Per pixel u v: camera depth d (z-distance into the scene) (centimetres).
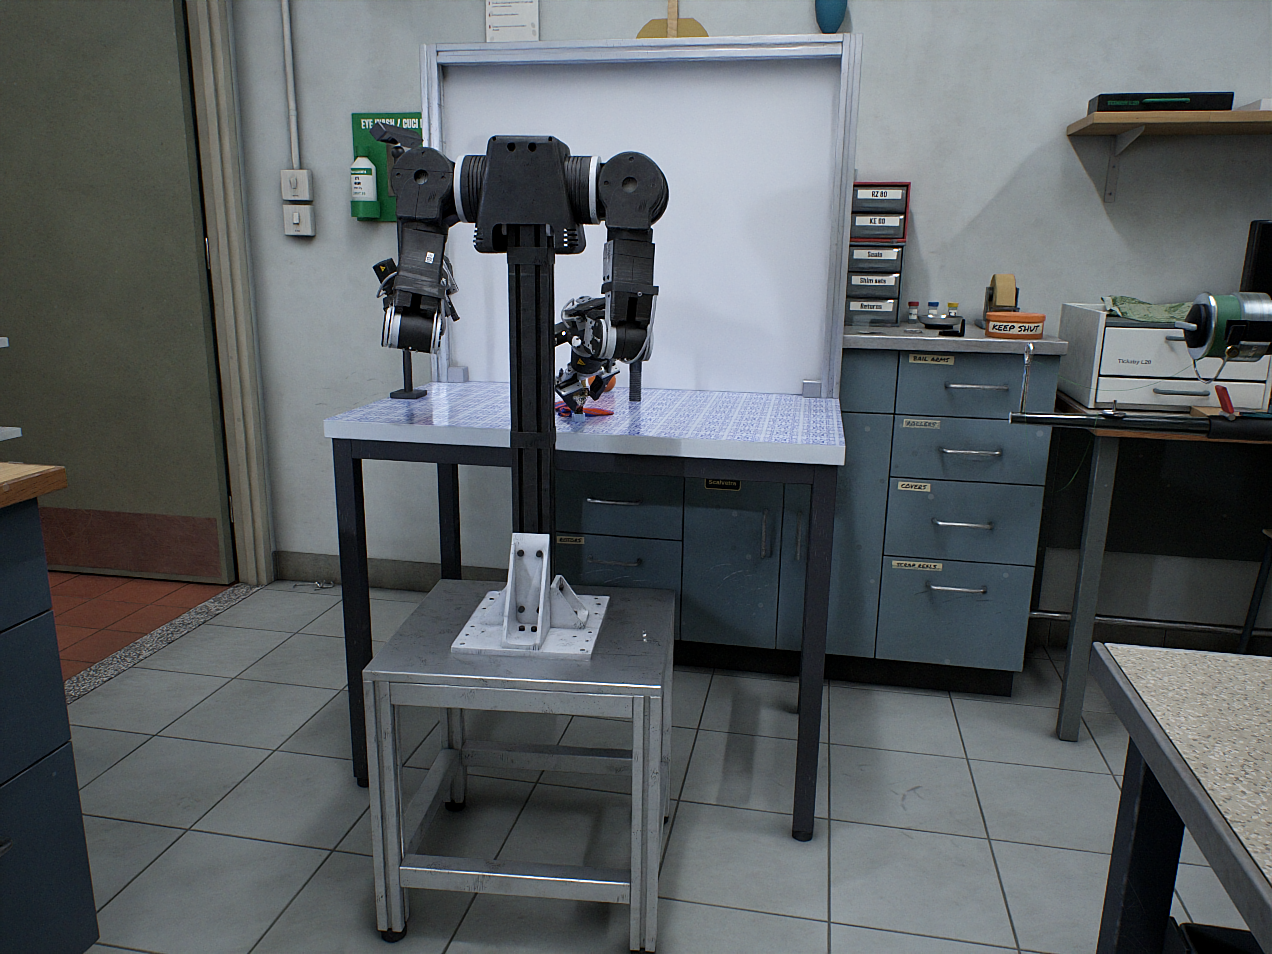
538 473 150.5
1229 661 70.4
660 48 200.5
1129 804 71.2
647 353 142.7
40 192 287.0
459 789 186.5
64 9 272.2
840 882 168.7
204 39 270.3
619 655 147.9
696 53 198.6
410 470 297.1
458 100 213.9
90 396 300.4
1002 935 156.2
